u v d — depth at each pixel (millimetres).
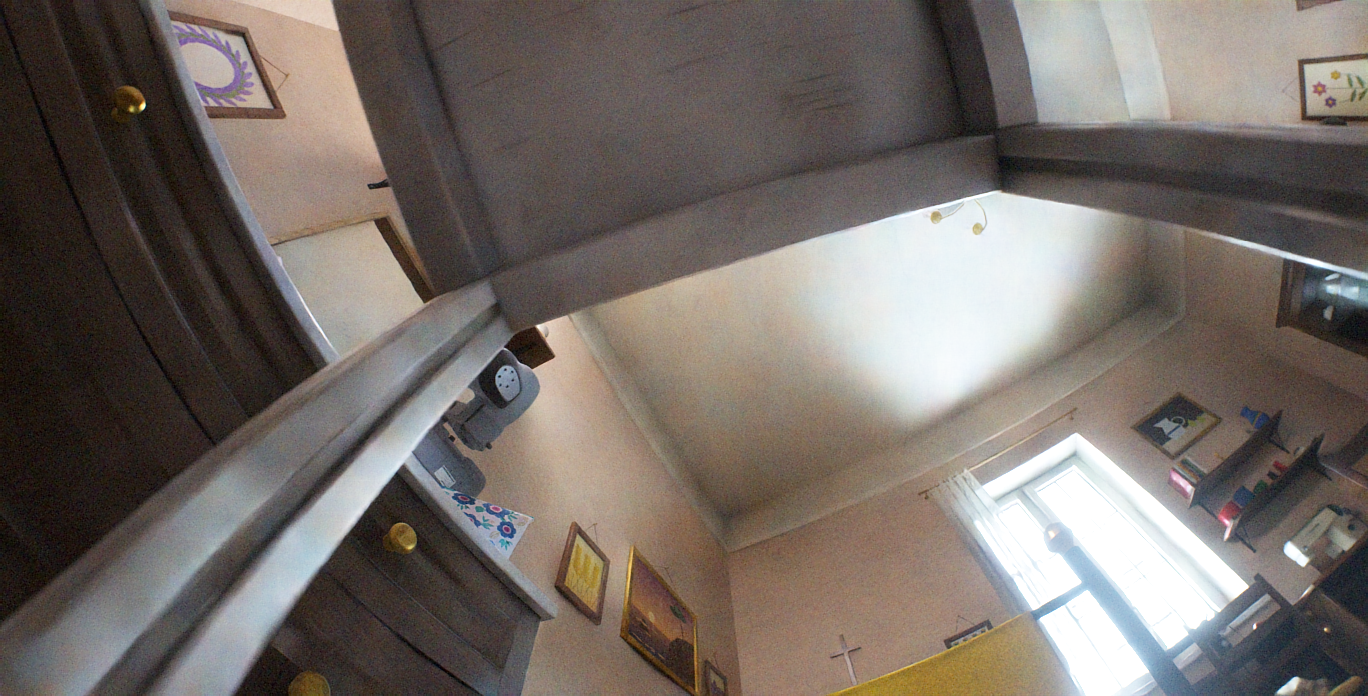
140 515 62
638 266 247
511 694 431
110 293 201
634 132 253
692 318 3033
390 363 151
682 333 3074
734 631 2660
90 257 187
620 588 1716
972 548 2272
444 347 200
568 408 2076
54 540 120
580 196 267
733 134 254
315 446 107
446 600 432
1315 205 59
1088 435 2443
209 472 74
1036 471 2642
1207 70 1514
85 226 184
